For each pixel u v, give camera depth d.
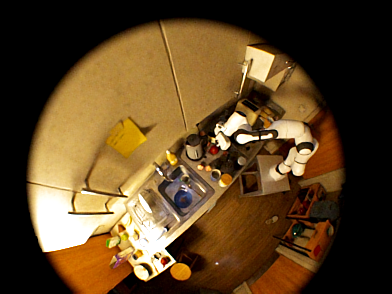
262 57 0.177
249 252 1.368
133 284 1.461
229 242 1.478
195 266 1.451
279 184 0.868
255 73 0.247
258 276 1.108
